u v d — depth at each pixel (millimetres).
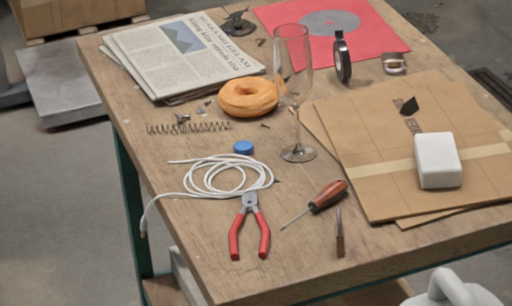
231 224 1700
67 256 3022
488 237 1658
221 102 1964
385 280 1675
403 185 1733
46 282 2931
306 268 1598
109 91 2080
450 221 1666
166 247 3028
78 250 3042
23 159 3459
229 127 1940
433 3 4192
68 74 3745
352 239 1647
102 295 2871
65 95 3623
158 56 2131
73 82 3694
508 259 2875
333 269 1591
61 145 3513
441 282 1203
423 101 1944
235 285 1577
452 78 2031
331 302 2285
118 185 3299
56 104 3577
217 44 2155
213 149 1884
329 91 2021
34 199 3267
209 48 2143
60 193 3284
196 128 1928
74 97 3607
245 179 1797
